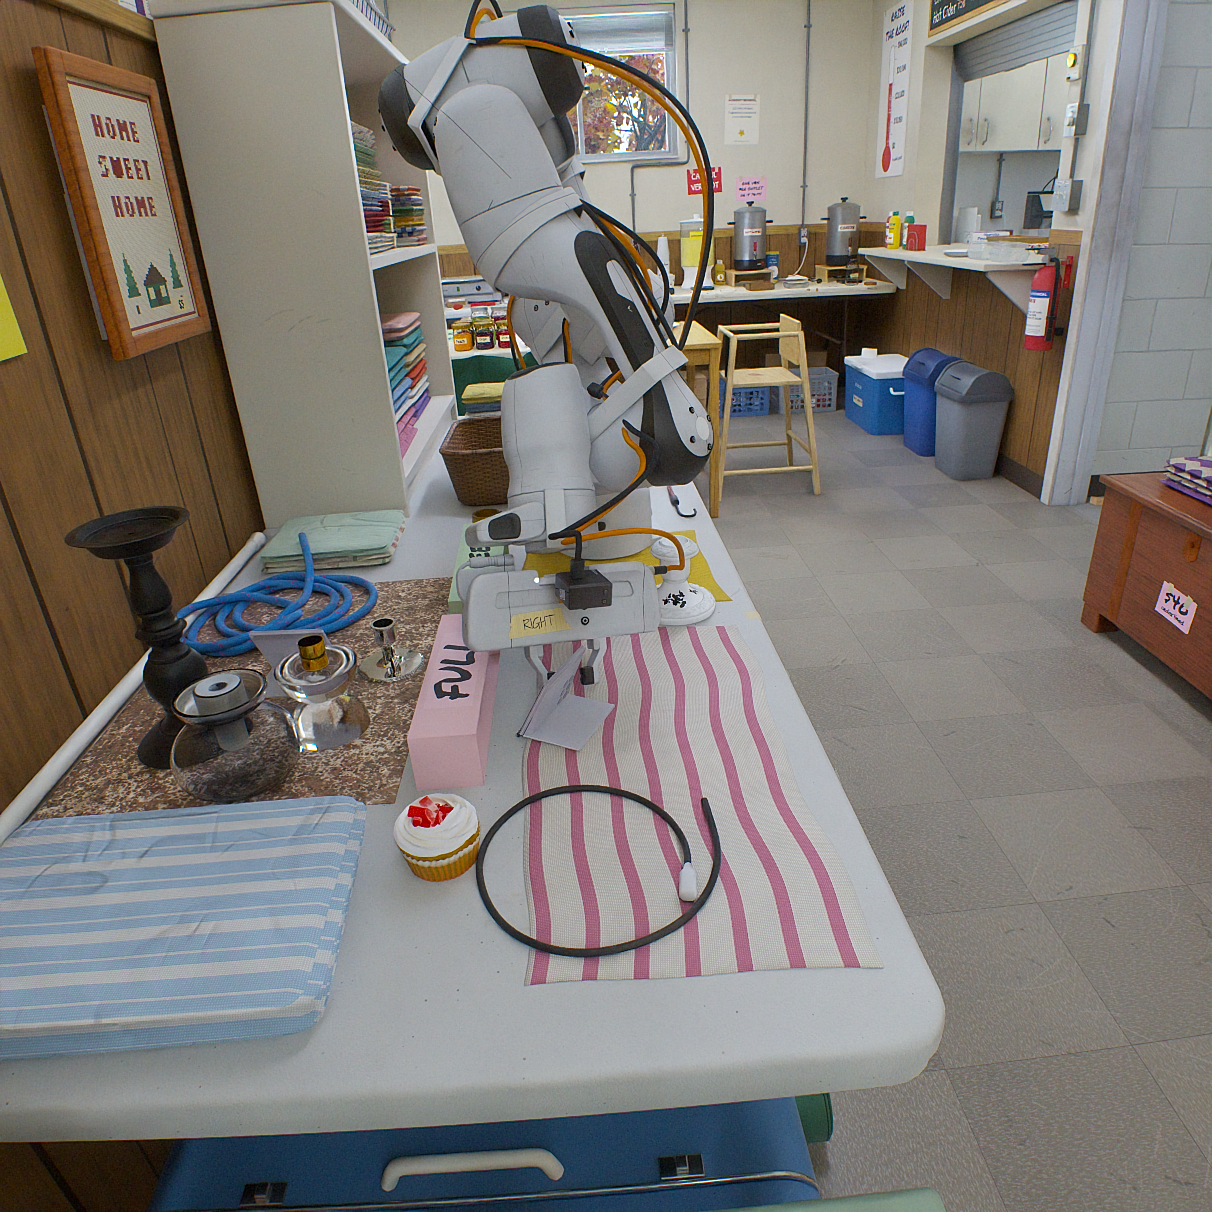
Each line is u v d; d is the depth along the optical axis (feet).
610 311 2.519
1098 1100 3.776
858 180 16.907
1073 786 5.865
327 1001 1.732
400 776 2.461
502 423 2.652
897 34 14.528
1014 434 11.880
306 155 3.799
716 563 3.793
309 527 4.213
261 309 4.088
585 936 1.875
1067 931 4.704
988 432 11.914
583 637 2.683
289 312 4.103
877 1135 3.723
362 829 2.120
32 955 1.726
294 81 3.661
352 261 4.016
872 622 8.334
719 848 2.089
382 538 4.010
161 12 3.484
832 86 16.116
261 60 3.615
